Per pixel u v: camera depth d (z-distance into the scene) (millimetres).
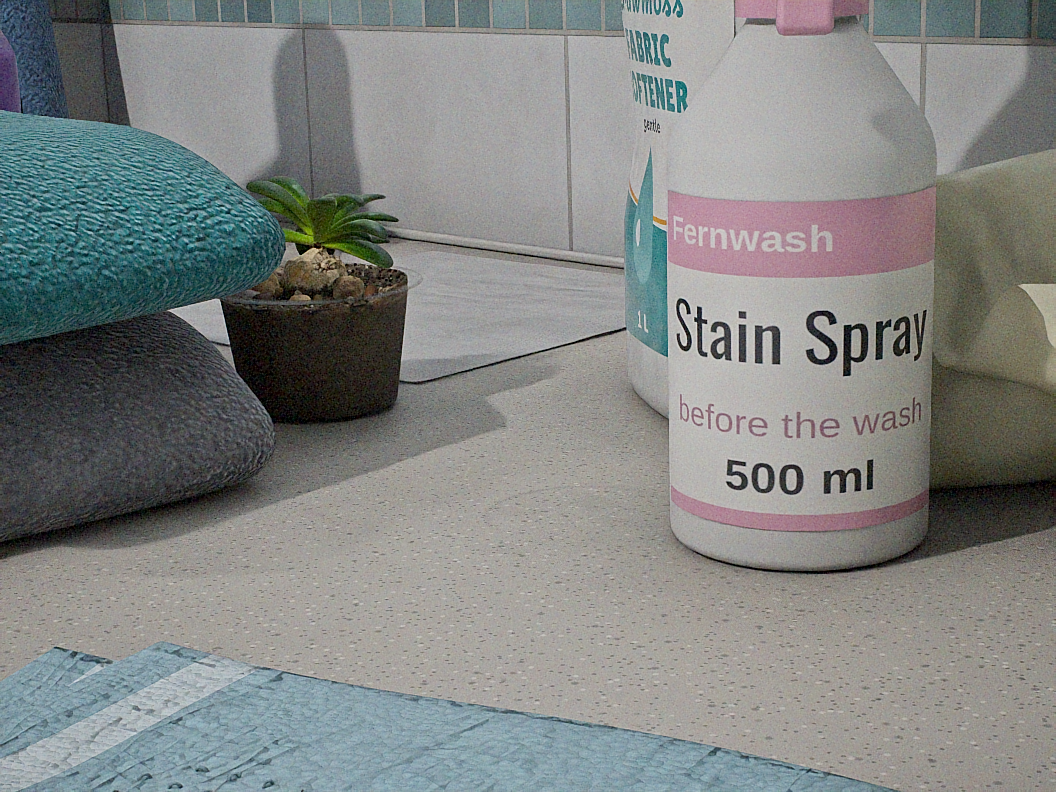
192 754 356
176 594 474
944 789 356
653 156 612
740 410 468
